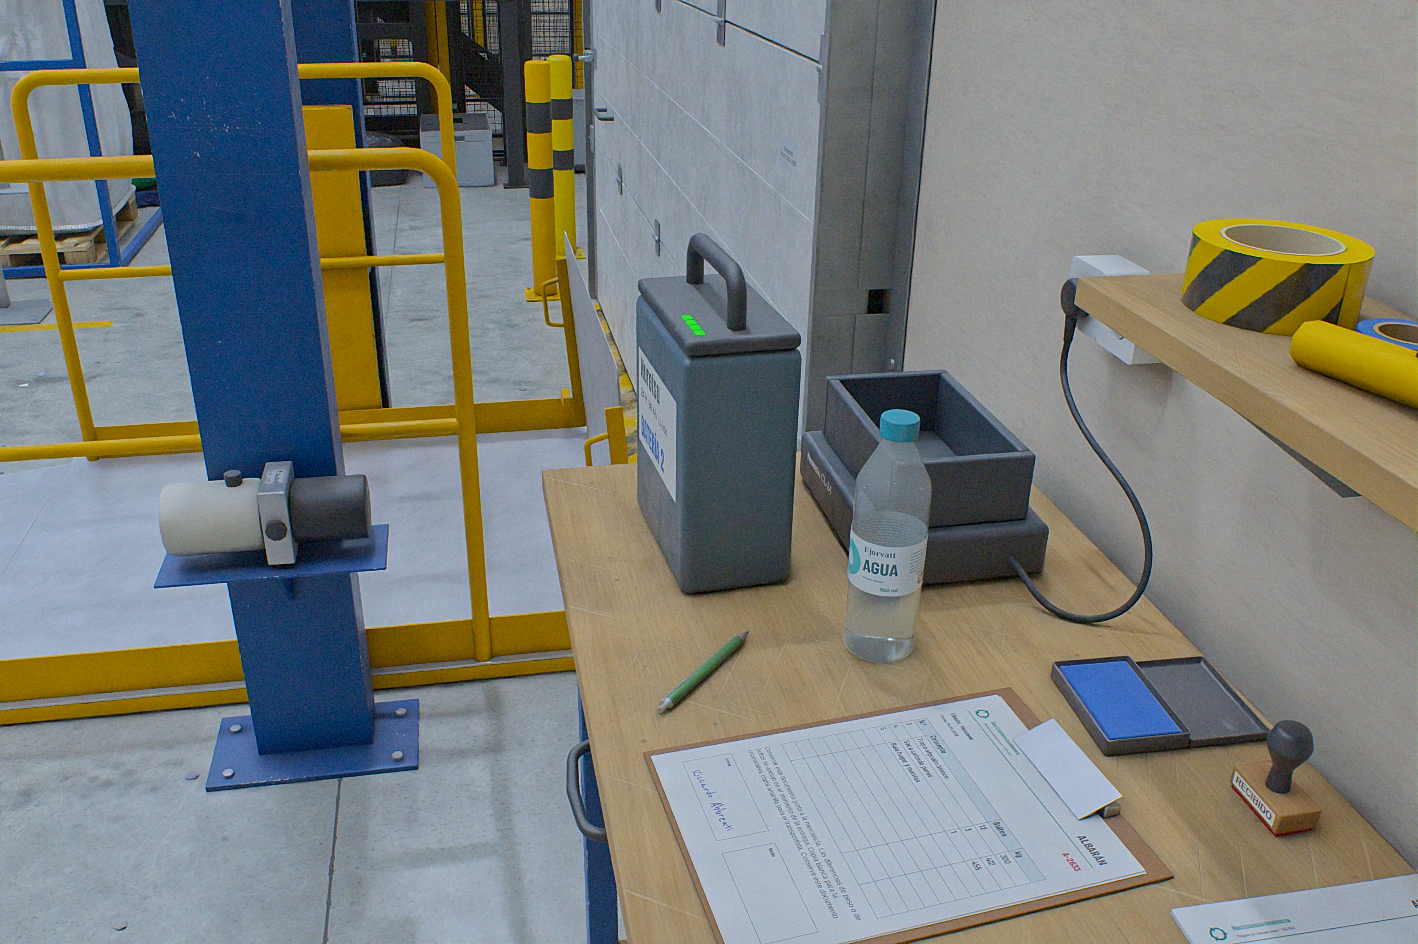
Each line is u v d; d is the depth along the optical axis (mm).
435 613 2743
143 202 6363
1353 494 879
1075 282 1162
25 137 3021
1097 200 1233
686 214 2914
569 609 1111
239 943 1929
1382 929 770
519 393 4074
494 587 2850
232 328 1968
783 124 2012
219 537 1970
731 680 1016
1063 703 994
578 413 3636
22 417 3819
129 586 2817
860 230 1783
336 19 3257
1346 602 913
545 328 4678
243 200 1884
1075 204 1278
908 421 961
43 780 2268
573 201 5495
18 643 2593
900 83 1695
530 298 4983
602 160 4458
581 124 7145
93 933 1936
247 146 1851
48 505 3175
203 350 1973
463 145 6757
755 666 1035
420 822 2197
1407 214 823
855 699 995
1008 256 1445
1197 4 1040
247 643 2224
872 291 1873
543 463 3468
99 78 2998
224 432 2041
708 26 2523
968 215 1550
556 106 5278
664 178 3180
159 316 4737
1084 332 1182
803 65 1874
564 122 5312
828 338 1849
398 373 4221
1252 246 850
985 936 768
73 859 2085
